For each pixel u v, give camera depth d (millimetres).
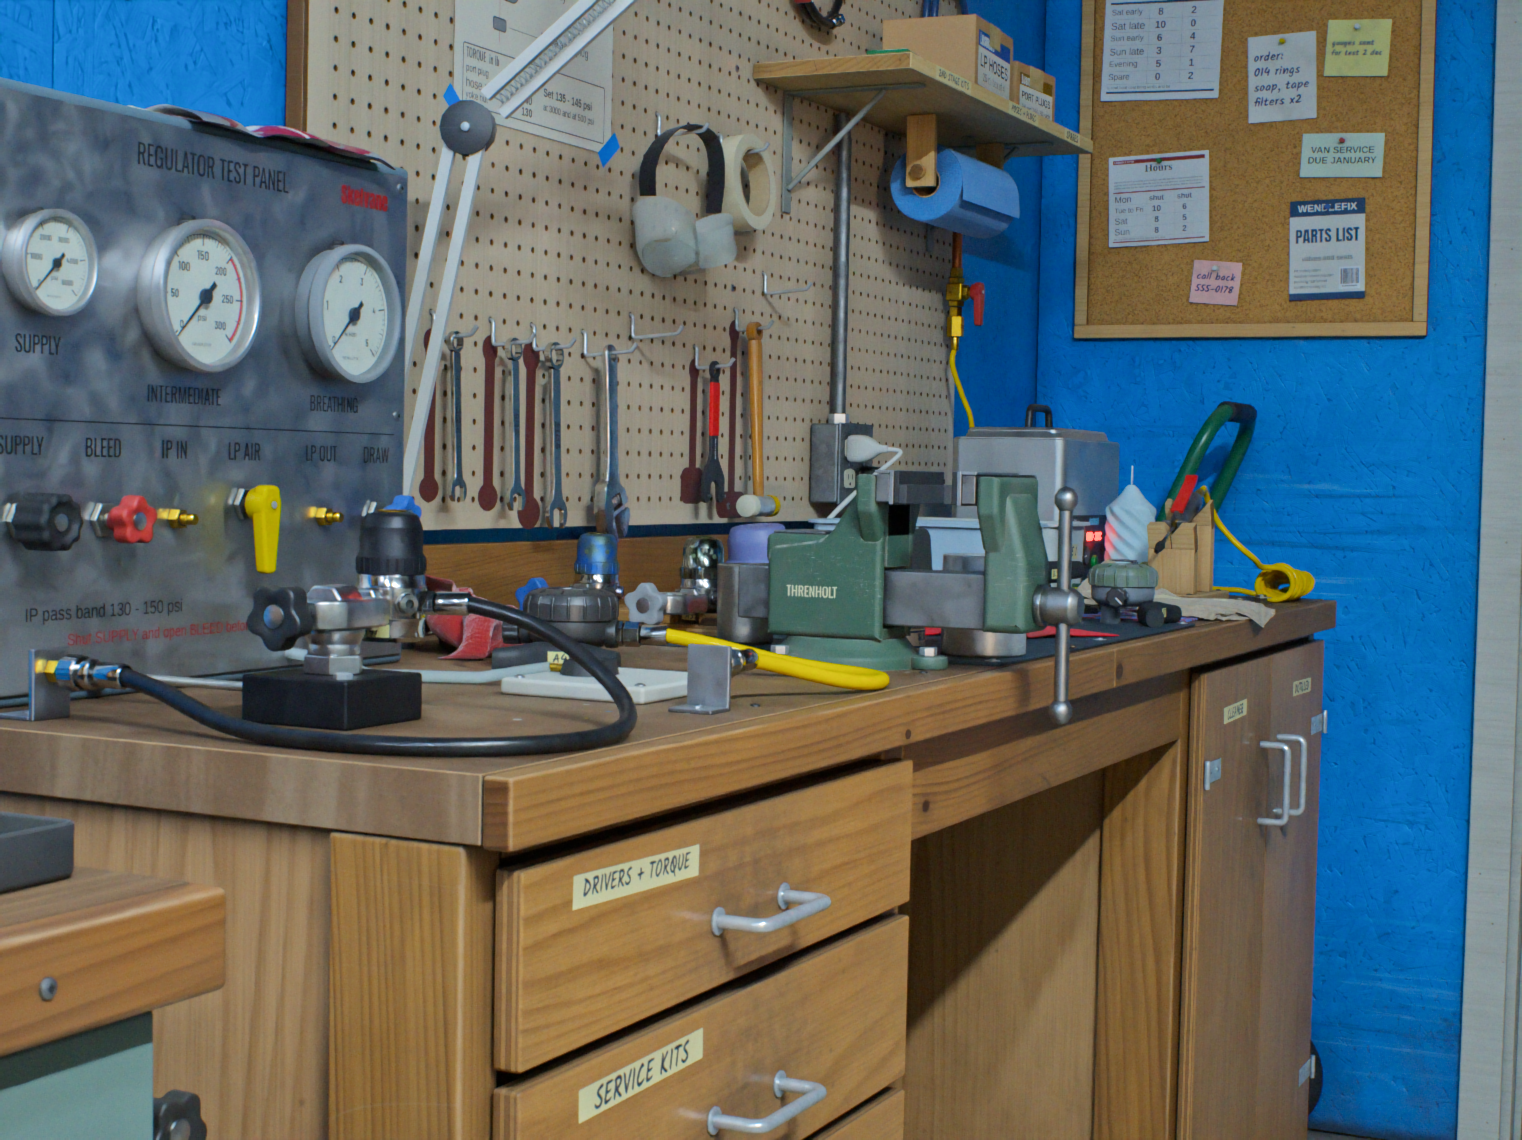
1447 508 3406
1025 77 3042
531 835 1139
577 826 1181
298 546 1629
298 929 1198
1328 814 3502
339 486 1671
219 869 1221
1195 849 2445
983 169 2954
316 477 1645
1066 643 1748
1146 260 3600
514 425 2123
